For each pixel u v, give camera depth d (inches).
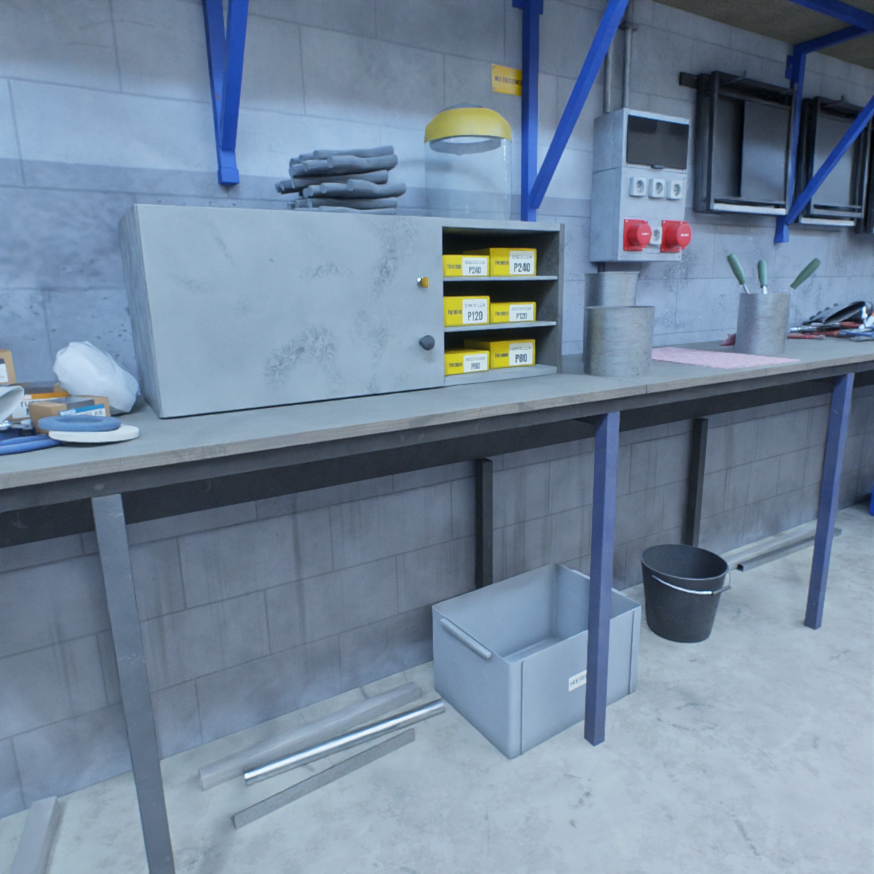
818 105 95.72
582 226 79.61
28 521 53.13
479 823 55.57
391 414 45.40
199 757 64.09
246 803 58.23
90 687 58.98
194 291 44.18
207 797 59.01
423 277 52.83
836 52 97.61
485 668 63.94
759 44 90.44
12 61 47.63
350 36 60.31
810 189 95.06
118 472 36.27
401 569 74.92
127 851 53.47
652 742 64.96
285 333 48.10
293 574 67.69
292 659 69.54
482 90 68.71
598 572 60.31
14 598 54.34
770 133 91.28
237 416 45.76
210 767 60.61
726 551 110.19
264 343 47.41
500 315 62.26
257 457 40.38
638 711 69.70
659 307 89.76
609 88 75.84
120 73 51.31
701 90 84.31
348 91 61.18
